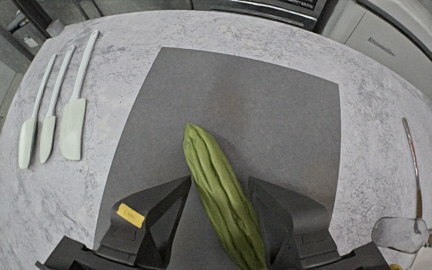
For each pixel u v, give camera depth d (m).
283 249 0.067
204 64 0.198
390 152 0.151
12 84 1.498
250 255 0.103
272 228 0.095
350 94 0.179
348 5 0.260
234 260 0.111
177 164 0.165
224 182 0.124
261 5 0.422
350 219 0.136
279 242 0.086
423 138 0.147
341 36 0.346
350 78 0.186
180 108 0.183
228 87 0.187
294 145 0.163
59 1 0.440
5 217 0.151
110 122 0.189
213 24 0.226
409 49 0.225
